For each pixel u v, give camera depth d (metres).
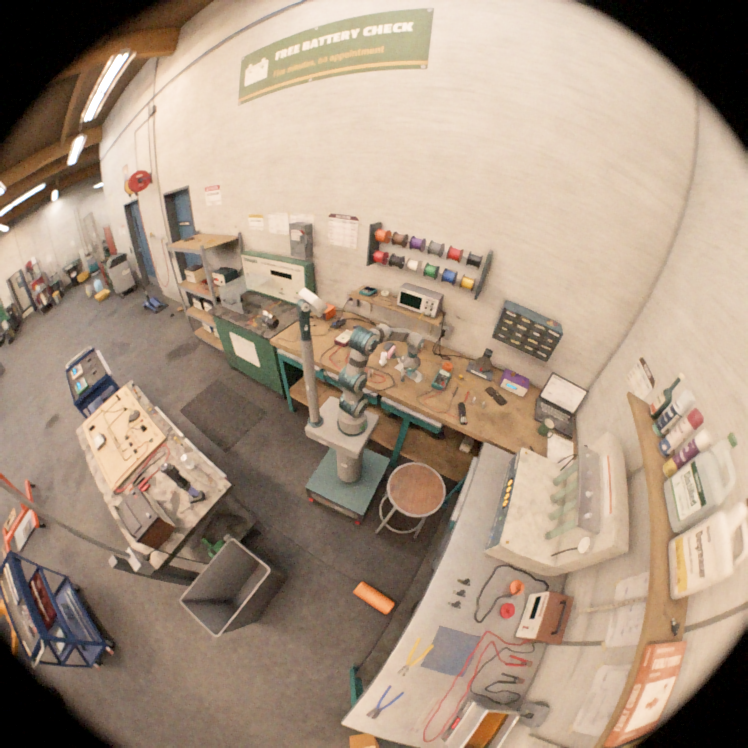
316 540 1.735
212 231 2.461
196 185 2.077
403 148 1.194
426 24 0.435
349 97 1.028
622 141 0.502
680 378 0.523
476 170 1.108
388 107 1.015
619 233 0.873
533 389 1.768
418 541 1.786
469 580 0.874
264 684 0.894
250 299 2.484
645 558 0.462
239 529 1.481
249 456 2.165
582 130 0.610
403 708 0.479
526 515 0.947
